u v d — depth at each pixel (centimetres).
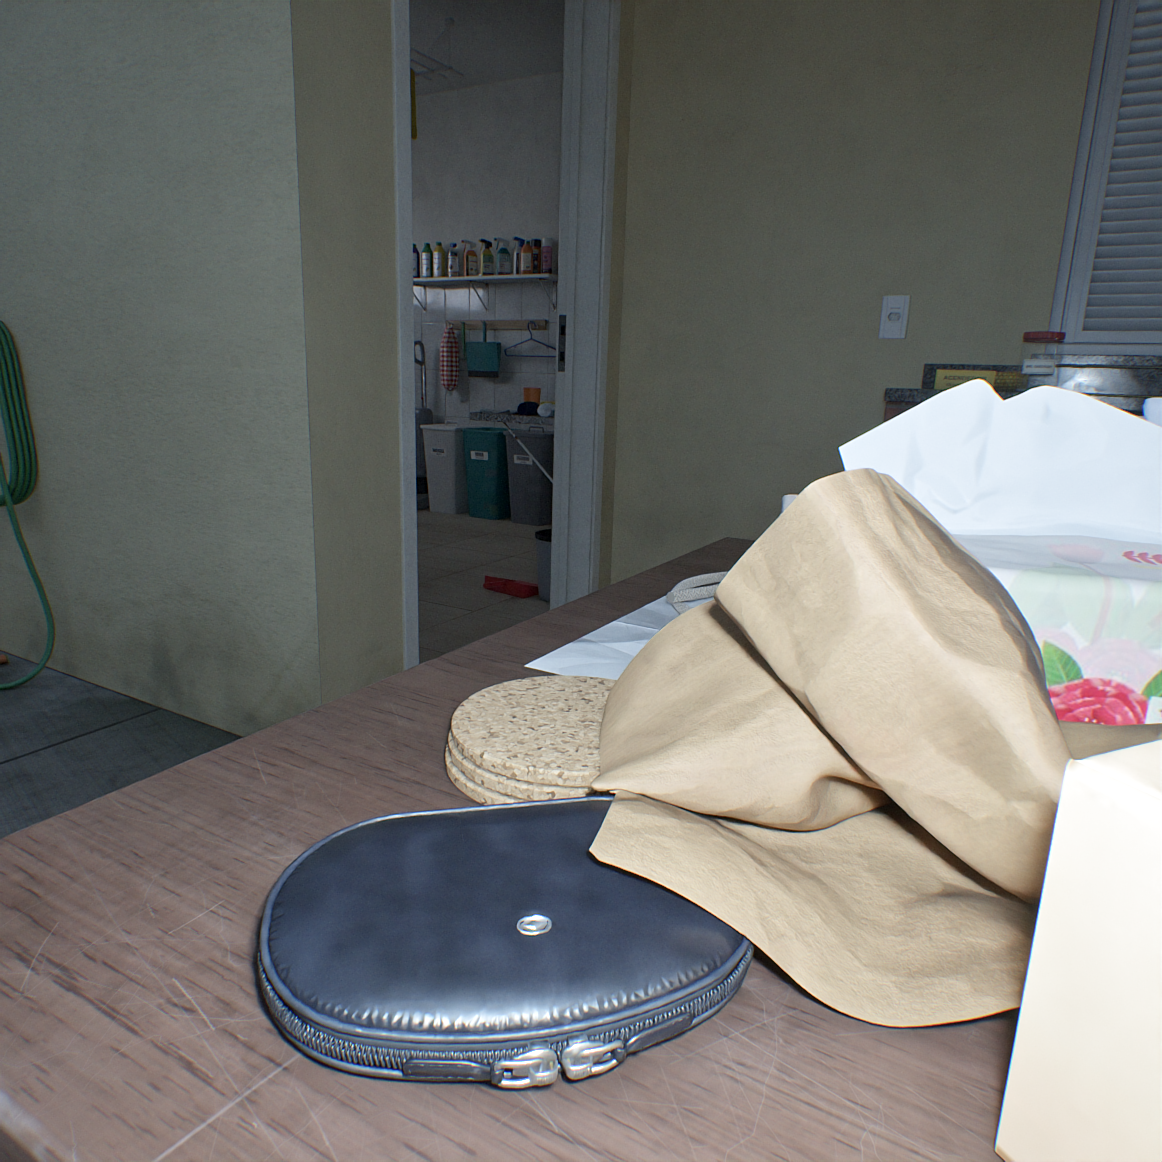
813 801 26.5
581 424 282.8
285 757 34.1
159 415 200.6
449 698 40.8
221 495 194.6
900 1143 17.6
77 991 21.1
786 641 24.6
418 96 527.0
